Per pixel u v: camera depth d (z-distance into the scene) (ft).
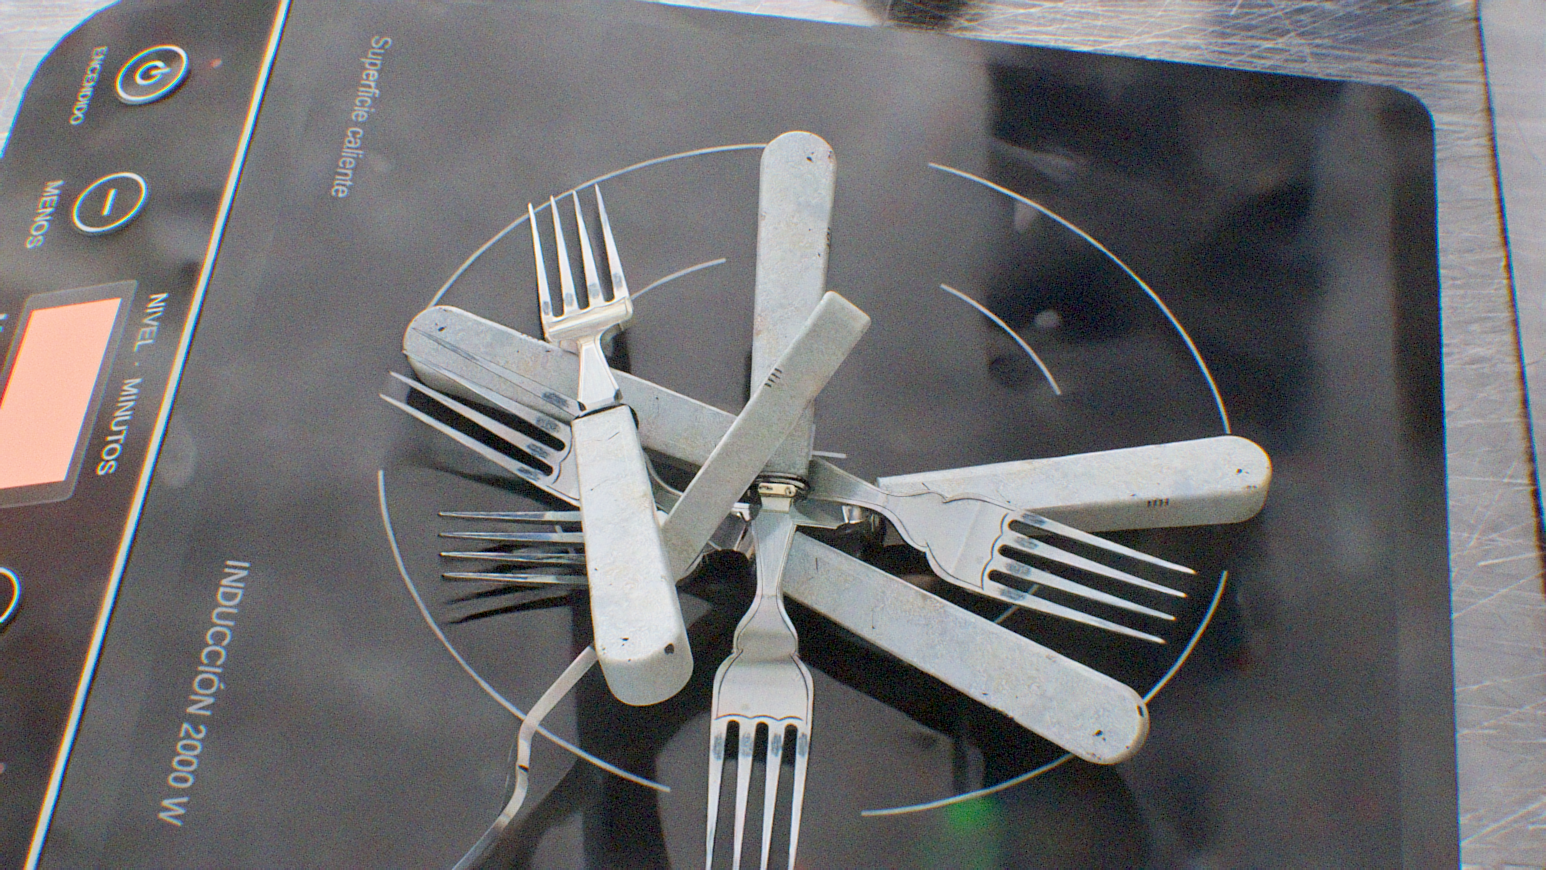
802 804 2.215
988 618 2.347
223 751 2.241
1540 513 2.698
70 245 2.596
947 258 2.570
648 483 2.253
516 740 2.176
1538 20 2.827
